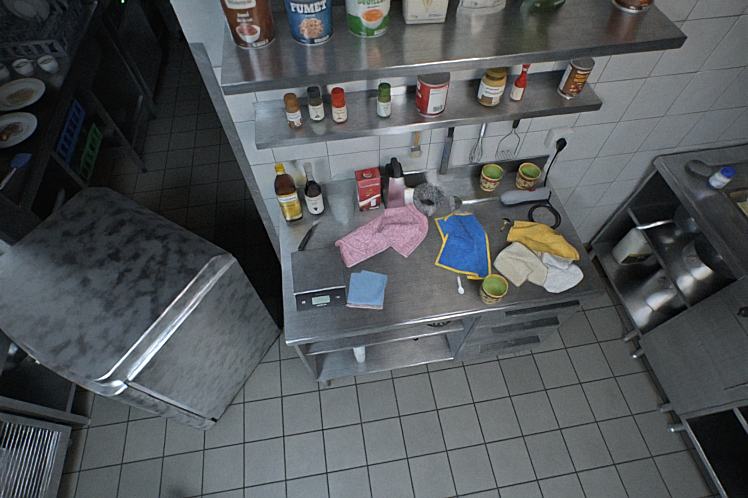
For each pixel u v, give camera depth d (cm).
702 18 127.1
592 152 175.6
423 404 210.6
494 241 156.8
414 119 126.1
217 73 116.0
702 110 163.9
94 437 202.1
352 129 123.7
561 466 194.8
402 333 176.7
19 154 185.0
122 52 286.9
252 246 263.0
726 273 191.2
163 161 303.8
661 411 205.9
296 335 136.9
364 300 142.2
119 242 148.5
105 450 198.9
